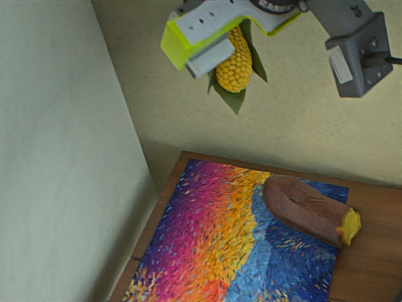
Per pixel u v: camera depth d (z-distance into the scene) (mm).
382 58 281
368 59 288
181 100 611
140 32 534
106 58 507
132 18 520
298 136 620
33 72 400
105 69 510
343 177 670
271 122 609
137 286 540
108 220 590
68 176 484
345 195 622
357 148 614
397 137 583
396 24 458
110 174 570
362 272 561
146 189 686
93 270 579
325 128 597
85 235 542
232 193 620
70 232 510
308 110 577
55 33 417
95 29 476
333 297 542
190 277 547
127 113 580
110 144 555
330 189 627
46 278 483
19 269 437
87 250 554
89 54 475
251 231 585
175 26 288
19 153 404
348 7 282
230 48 337
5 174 393
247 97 581
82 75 470
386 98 536
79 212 519
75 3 436
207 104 607
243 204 610
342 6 281
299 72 532
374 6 448
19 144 402
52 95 431
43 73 413
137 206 667
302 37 493
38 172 435
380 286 551
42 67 410
